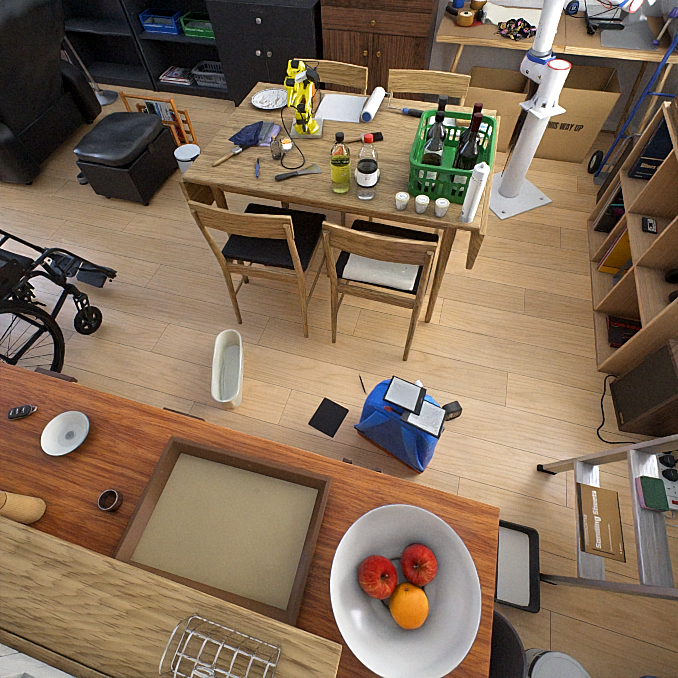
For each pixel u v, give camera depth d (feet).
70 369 6.632
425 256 4.528
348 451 5.749
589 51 7.352
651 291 5.643
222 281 7.608
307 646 1.894
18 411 3.426
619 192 7.307
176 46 11.320
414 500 2.986
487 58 9.463
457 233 8.147
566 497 5.330
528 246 7.891
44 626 1.965
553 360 6.472
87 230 8.510
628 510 5.220
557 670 3.904
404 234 6.045
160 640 1.922
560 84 6.706
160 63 11.543
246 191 5.305
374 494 3.018
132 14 10.246
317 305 7.226
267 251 5.940
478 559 2.764
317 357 6.627
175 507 2.982
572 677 3.872
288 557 2.780
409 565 2.533
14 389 3.596
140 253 8.084
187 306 7.297
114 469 3.176
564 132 8.840
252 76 10.133
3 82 7.942
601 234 7.936
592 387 6.193
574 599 4.709
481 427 5.890
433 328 6.881
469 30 7.855
